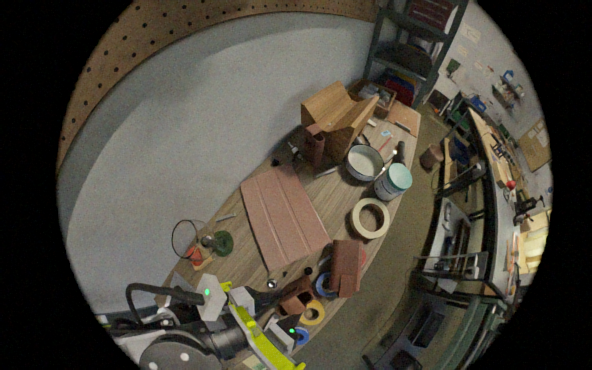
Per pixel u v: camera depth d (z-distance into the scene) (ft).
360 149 1.402
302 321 0.719
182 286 0.780
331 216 1.148
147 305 0.571
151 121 0.377
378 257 3.445
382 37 1.767
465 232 2.914
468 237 2.706
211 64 0.465
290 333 0.361
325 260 0.966
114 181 0.288
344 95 1.271
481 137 2.178
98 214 0.208
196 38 0.308
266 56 0.679
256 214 1.119
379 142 1.518
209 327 0.238
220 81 0.574
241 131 0.947
